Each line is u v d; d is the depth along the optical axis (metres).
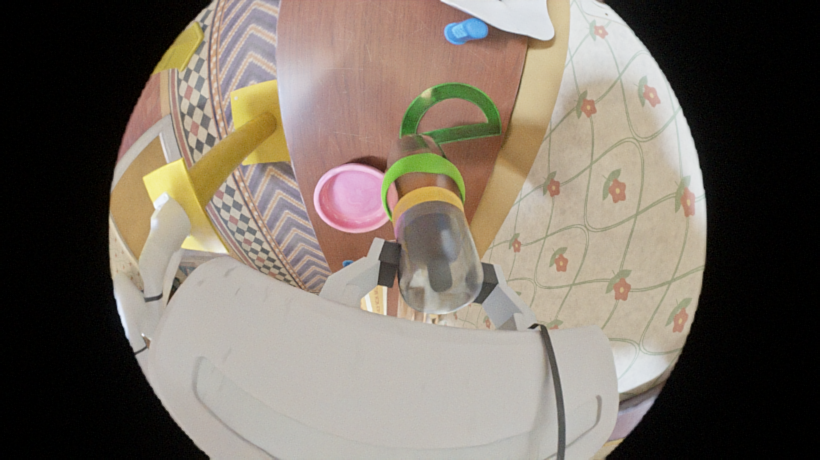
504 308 0.078
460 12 0.106
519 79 0.173
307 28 0.100
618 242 0.093
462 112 0.214
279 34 0.092
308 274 1.911
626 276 0.080
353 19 0.107
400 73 0.169
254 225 1.280
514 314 0.067
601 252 0.114
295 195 1.164
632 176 0.070
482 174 0.294
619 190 0.088
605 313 0.098
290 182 1.082
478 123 0.227
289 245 1.523
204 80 0.340
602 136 0.094
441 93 0.191
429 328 0.051
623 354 0.057
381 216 0.307
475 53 0.150
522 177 0.236
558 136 0.154
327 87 0.166
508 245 0.280
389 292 0.572
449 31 0.124
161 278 0.146
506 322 0.070
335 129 0.209
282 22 0.080
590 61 0.063
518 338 0.050
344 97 0.181
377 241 0.092
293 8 0.069
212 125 0.597
